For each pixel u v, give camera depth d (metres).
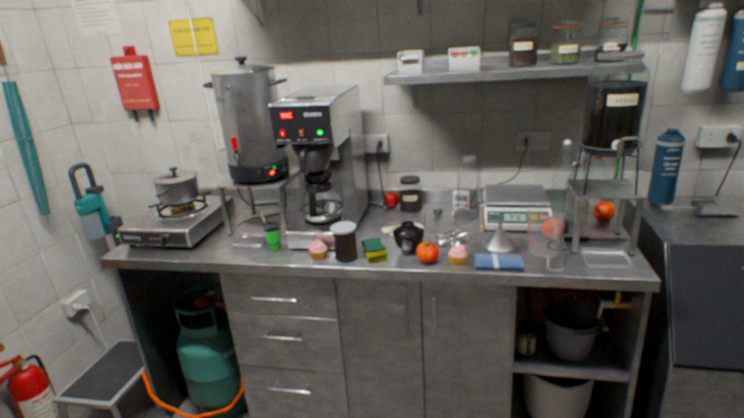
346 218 1.748
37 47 2.104
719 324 1.400
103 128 2.256
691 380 1.426
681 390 1.446
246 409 2.174
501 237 1.592
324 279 1.616
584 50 1.710
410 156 2.007
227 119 1.675
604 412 1.847
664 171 1.675
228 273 1.688
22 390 1.931
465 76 1.590
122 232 1.778
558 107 1.815
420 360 1.669
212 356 1.965
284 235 1.806
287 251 1.693
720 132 1.706
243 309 1.740
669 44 1.664
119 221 2.352
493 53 1.786
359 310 1.638
